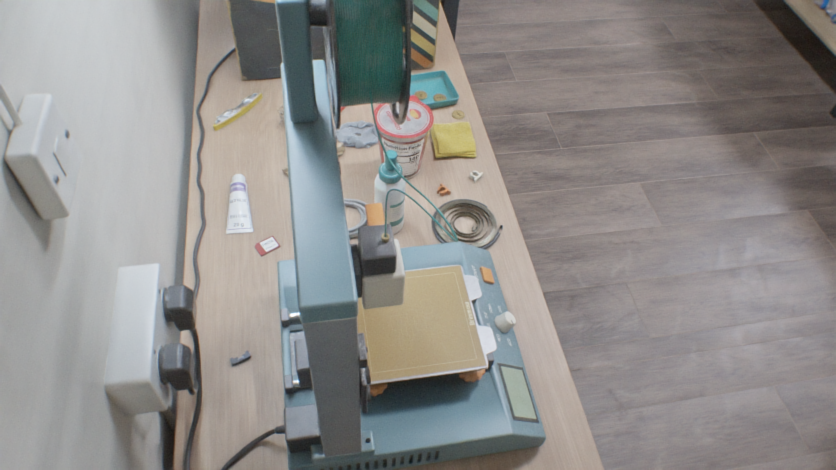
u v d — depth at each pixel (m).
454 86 1.194
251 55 1.126
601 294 1.894
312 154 0.536
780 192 2.204
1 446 0.403
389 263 0.625
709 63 2.652
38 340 0.472
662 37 2.750
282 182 1.019
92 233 0.610
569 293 1.889
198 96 1.135
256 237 0.948
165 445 0.787
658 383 1.723
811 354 1.806
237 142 1.069
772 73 2.637
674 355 1.780
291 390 0.728
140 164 0.808
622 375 1.732
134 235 0.750
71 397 0.520
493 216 0.992
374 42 0.457
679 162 2.268
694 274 1.960
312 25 0.489
